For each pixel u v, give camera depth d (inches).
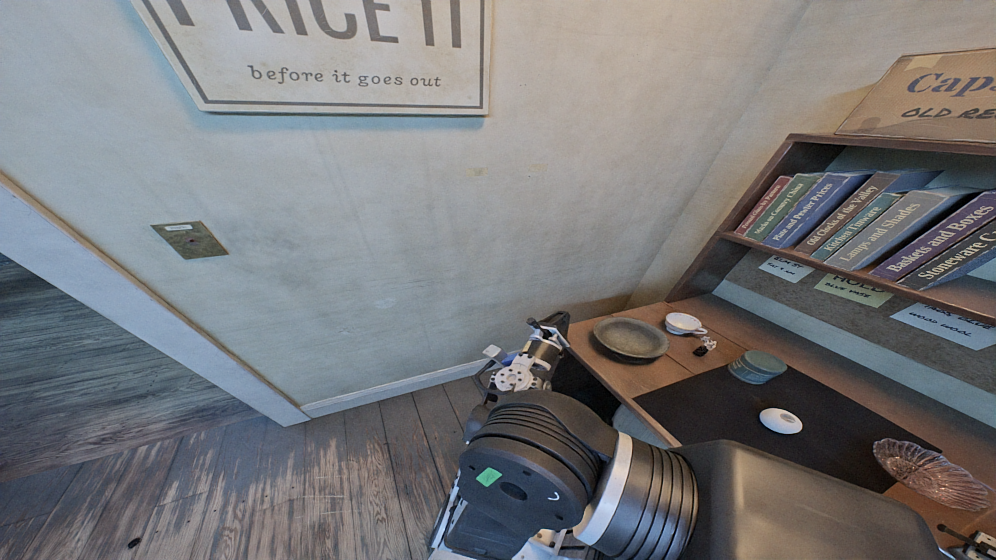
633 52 24.33
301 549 34.89
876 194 21.90
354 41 17.83
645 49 24.47
